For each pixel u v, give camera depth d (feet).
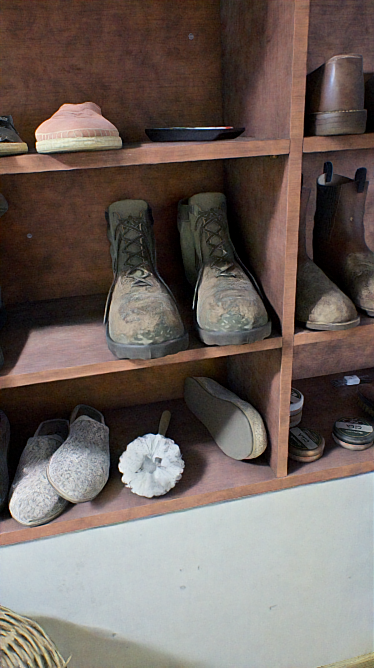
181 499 2.486
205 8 2.451
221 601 2.916
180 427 3.064
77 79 2.457
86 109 1.875
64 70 2.429
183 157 1.790
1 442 2.784
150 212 2.424
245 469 2.660
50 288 2.873
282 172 1.963
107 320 2.518
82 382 3.179
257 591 2.951
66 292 2.904
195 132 2.042
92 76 2.466
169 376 3.306
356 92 1.791
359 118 1.820
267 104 2.022
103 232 2.805
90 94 2.498
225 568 2.800
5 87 2.404
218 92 2.628
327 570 3.016
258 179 2.248
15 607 2.565
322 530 2.847
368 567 3.095
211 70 2.575
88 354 2.146
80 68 2.440
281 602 3.049
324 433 2.925
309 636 3.272
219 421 2.819
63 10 2.325
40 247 2.762
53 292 2.887
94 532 2.470
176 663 3.076
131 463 2.439
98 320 2.525
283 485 2.605
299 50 1.728
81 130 1.577
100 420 3.118
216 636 3.049
